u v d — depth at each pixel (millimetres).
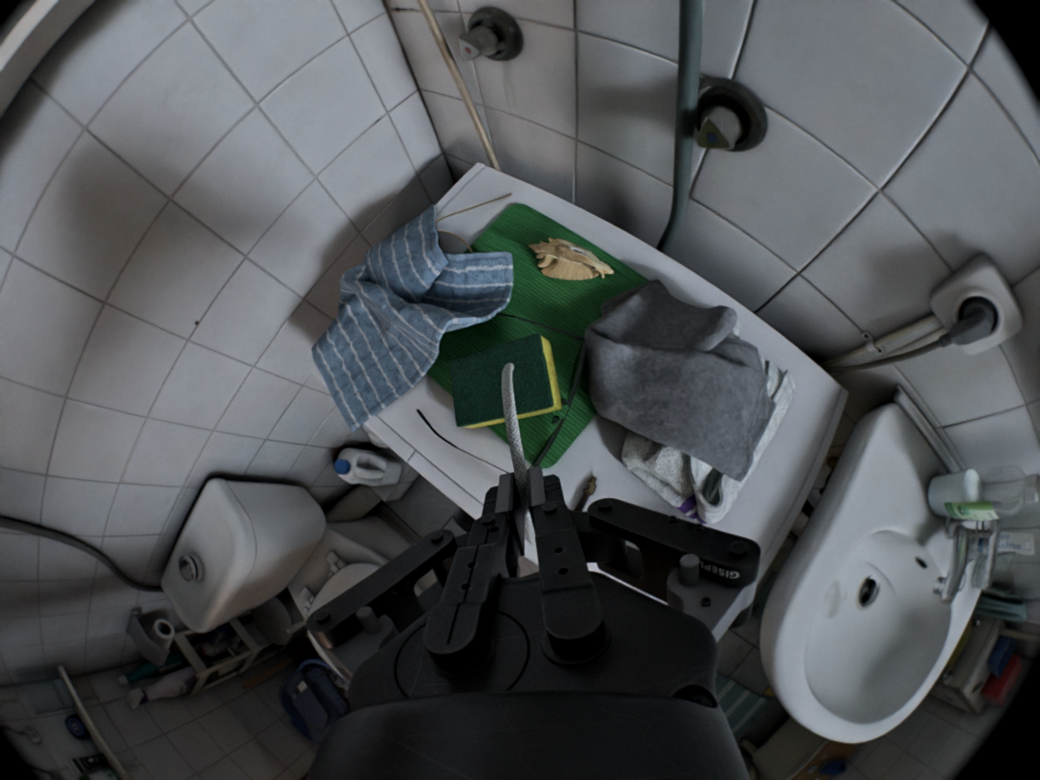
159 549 527
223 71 231
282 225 449
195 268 367
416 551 113
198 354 444
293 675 843
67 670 248
